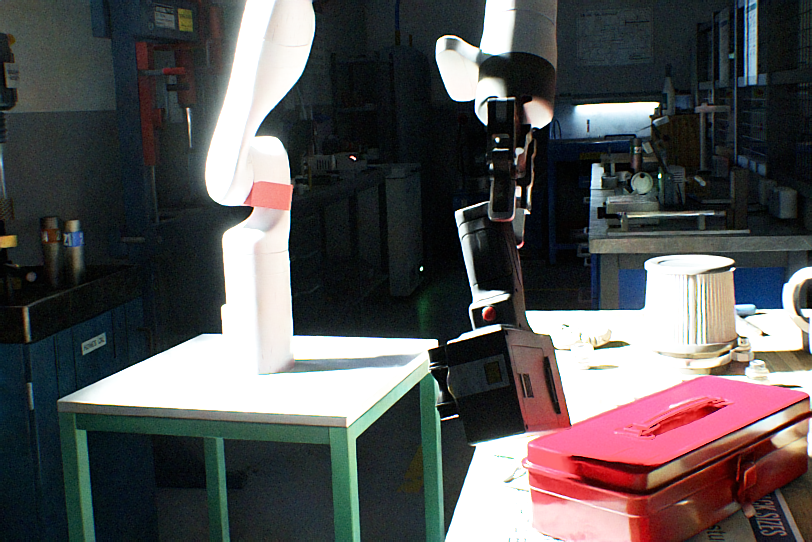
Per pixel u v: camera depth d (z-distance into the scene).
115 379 1.532
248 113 1.417
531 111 1.014
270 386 1.457
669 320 1.561
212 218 4.043
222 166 1.470
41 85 3.631
